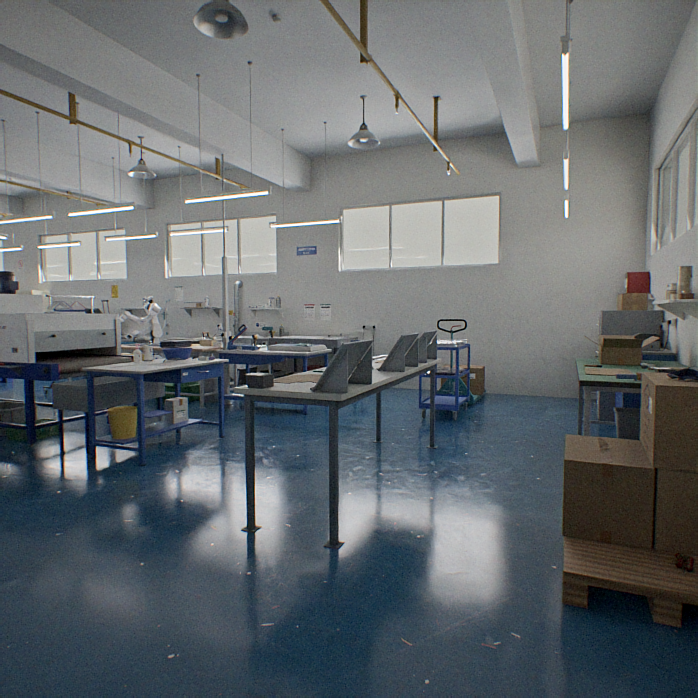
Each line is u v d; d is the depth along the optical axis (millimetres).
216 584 2454
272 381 3063
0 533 3032
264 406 7162
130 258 11146
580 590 2252
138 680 1812
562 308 7792
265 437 5367
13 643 2018
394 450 4843
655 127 6718
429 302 8597
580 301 7688
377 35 5180
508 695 1736
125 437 4619
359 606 2266
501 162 8012
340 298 9236
